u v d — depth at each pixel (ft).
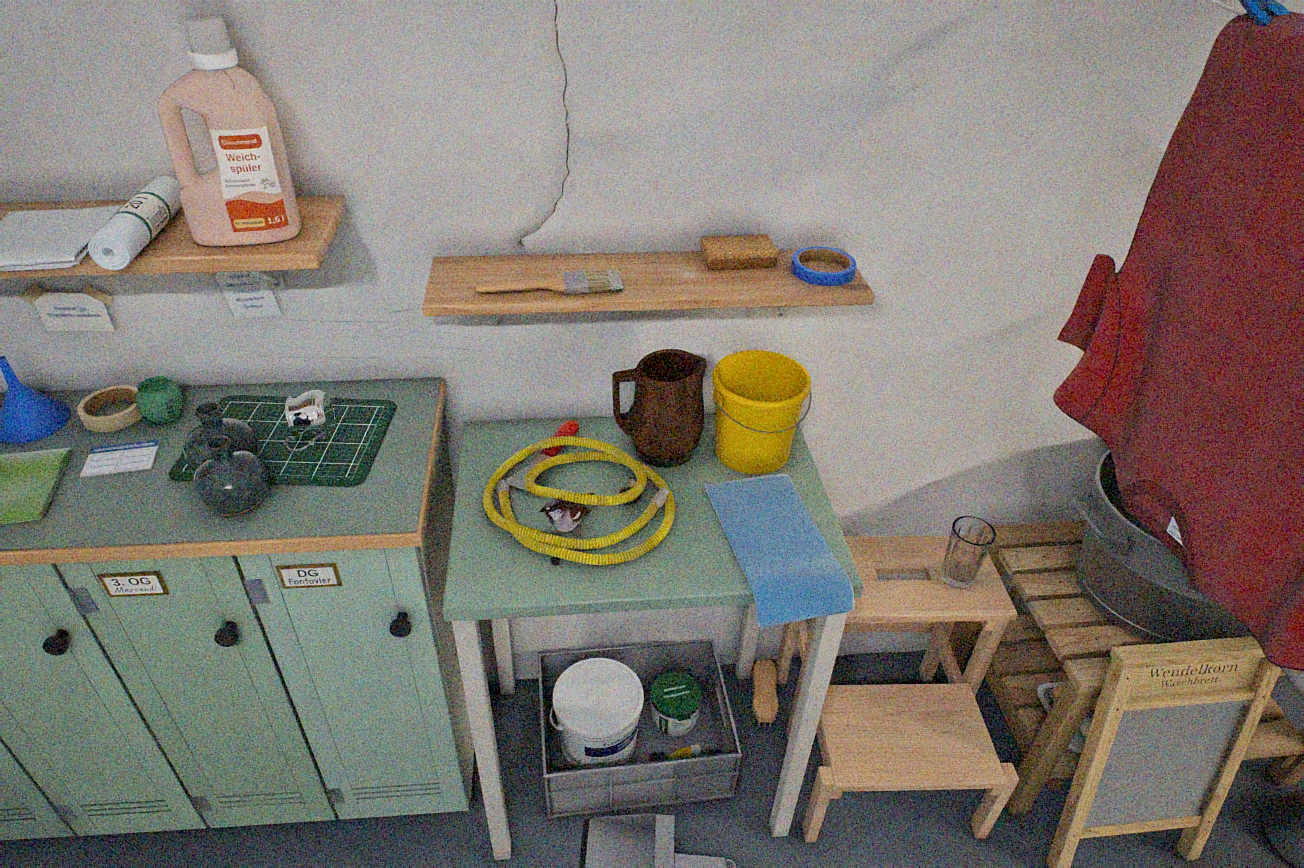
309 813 5.341
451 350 4.772
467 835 5.653
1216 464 2.198
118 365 4.630
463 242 4.297
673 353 4.688
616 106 3.744
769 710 6.308
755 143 3.975
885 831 5.743
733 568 4.183
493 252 4.354
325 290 4.423
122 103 3.523
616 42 3.443
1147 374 2.531
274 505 3.982
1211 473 2.215
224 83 3.152
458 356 4.803
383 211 4.113
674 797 5.789
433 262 4.238
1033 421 5.564
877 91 3.778
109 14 3.138
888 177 4.210
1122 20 3.511
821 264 4.327
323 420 4.260
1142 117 4.024
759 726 6.375
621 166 4.030
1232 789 6.025
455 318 4.624
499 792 5.014
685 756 6.096
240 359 4.677
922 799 5.933
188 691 4.491
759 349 4.971
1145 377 2.551
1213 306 2.161
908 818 5.820
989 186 4.309
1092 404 2.702
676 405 4.515
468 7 3.233
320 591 4.118
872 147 4.054
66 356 4.554
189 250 3.474
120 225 3.310
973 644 7.012
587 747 5.774
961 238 4.555
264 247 3.509
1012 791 5.339
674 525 4.415
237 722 4.694
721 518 4.437
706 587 4.079
